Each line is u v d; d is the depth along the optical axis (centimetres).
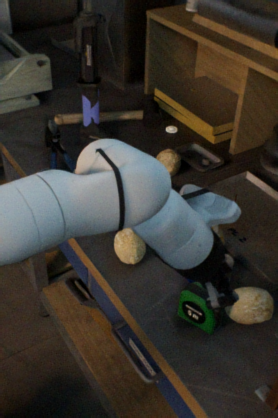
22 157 126.2
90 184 42.4
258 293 82.1
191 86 152.0
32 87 150.1
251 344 80.9
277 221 106.9
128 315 87.2
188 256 57.1
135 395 145.1
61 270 187.0
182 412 86.7
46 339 182.1
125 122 142.6
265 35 112.8
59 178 42.4
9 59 160.7
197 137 136.3
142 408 141.8
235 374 76.3
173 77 159.7
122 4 143.1
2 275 207.6
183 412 86.3
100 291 106.3
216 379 75.5
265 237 102.5
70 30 208.5
